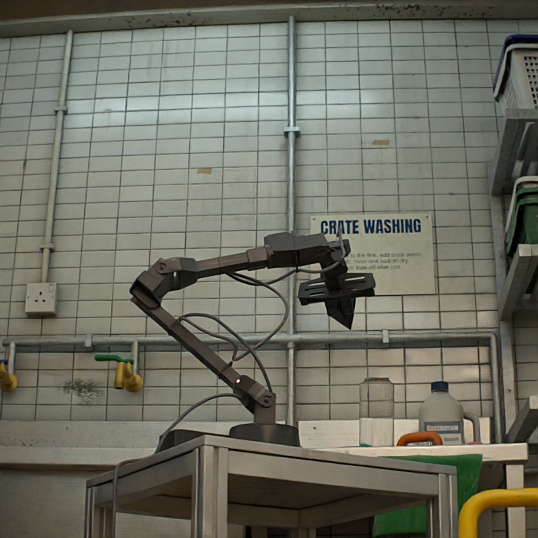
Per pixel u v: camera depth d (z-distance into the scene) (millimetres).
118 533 2203
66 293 3014
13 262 3060
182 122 3185
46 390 2916
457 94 3159
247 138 3150
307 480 1650
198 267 1995
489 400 2825
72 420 2881
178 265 1960
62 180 3143
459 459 2099
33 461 2213
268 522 2094
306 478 1650
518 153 2890
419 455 2114
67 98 3244
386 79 3192
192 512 1568
